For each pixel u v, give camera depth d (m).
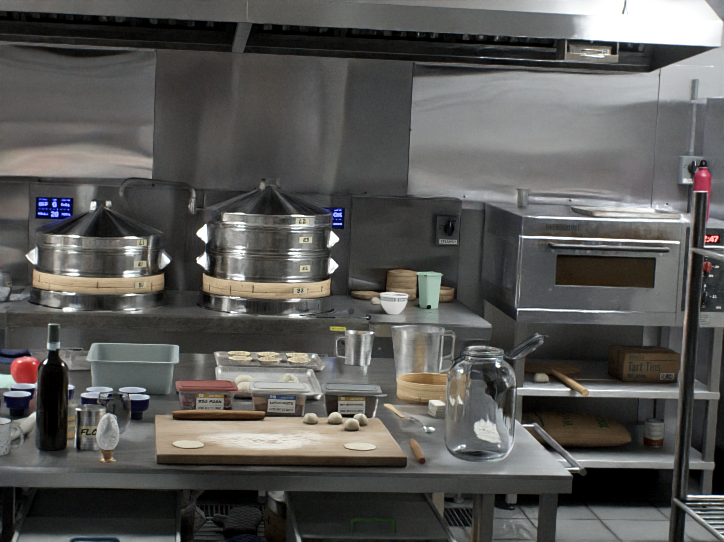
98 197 6.665
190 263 6.743
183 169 6.807
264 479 3.573
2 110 6.687
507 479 3.642
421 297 6.522
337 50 6.736
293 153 6.855
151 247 6.121
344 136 6.873
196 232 6.731
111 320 5.943
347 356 5.045
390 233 6.832
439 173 6.942
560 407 7.137
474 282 7.020
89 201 6.662
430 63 6.880
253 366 4.852
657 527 6.198
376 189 6.918
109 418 3.571
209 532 5.072
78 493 3.858
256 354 5.022
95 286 6.010
